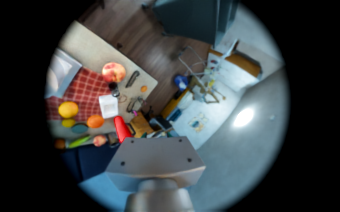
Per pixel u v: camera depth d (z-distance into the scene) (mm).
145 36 741
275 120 564
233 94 2738
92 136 349
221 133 2221
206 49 2039
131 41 679
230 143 1377
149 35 763
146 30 688
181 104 2506
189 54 1644
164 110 2779
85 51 135
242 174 543
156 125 2134
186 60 1742
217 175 909
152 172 62
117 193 462
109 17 358
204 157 1894
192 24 426
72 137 226
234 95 2709
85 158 483
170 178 61
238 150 981
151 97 1786
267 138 559
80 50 122
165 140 125
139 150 94
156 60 1153
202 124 3157
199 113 3319
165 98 2361
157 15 513
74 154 409
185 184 71
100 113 321
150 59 1059
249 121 1234
